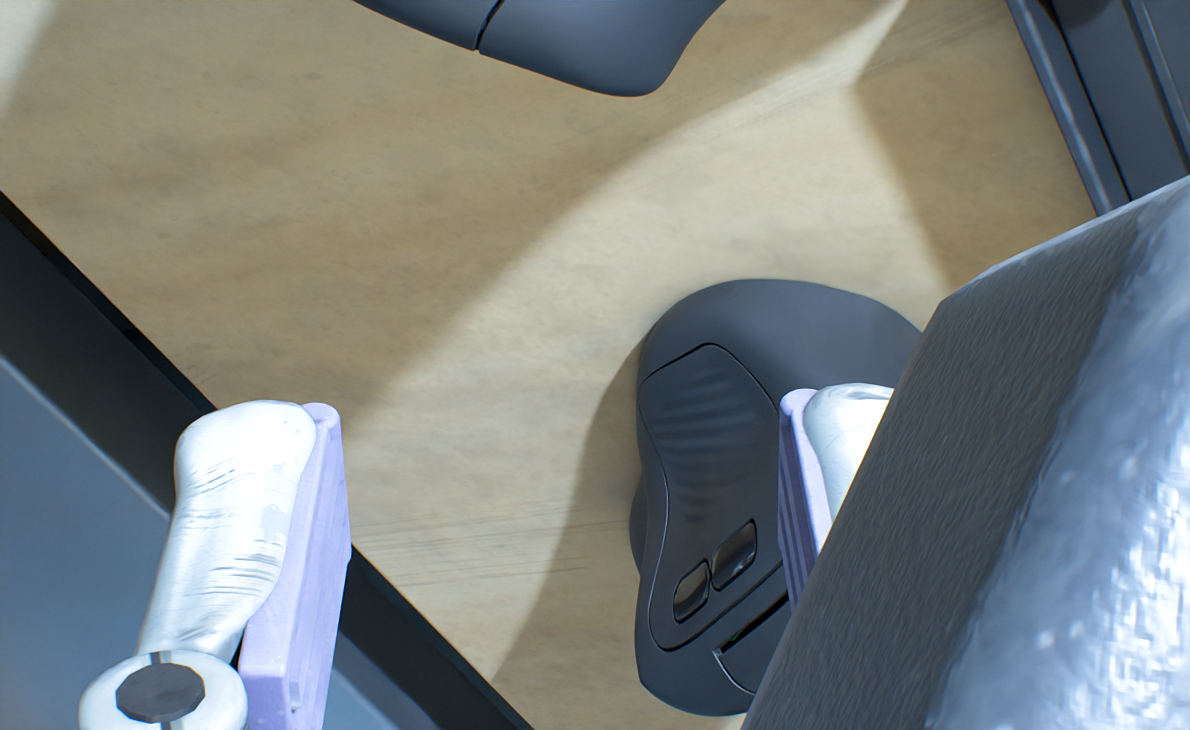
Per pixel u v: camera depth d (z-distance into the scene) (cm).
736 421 48.4
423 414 53.6
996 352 7.1
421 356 52.0
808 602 7.8
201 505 20.9
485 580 58.5
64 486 58.1
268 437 21.4
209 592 19.8
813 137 45.0
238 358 53.0
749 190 46.4
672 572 49.3
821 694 7.1
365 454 55.2
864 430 21.3
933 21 42.3
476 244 48.8
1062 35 41.6
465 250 49.0
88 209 49.8
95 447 56.7
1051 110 41.6
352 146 47.1
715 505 48.5
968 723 6.0
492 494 55.6
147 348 121.0
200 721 18.5
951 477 6.9
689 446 49.6
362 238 49.2
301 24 44.7
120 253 50.8
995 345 7.1
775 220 46.9
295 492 21.0
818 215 46.6
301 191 48.4
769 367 47.3
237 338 52.5
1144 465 6.0
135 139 47.9
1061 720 5.9
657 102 44.9
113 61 46.2
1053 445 6.2
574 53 34.6
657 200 47.0
